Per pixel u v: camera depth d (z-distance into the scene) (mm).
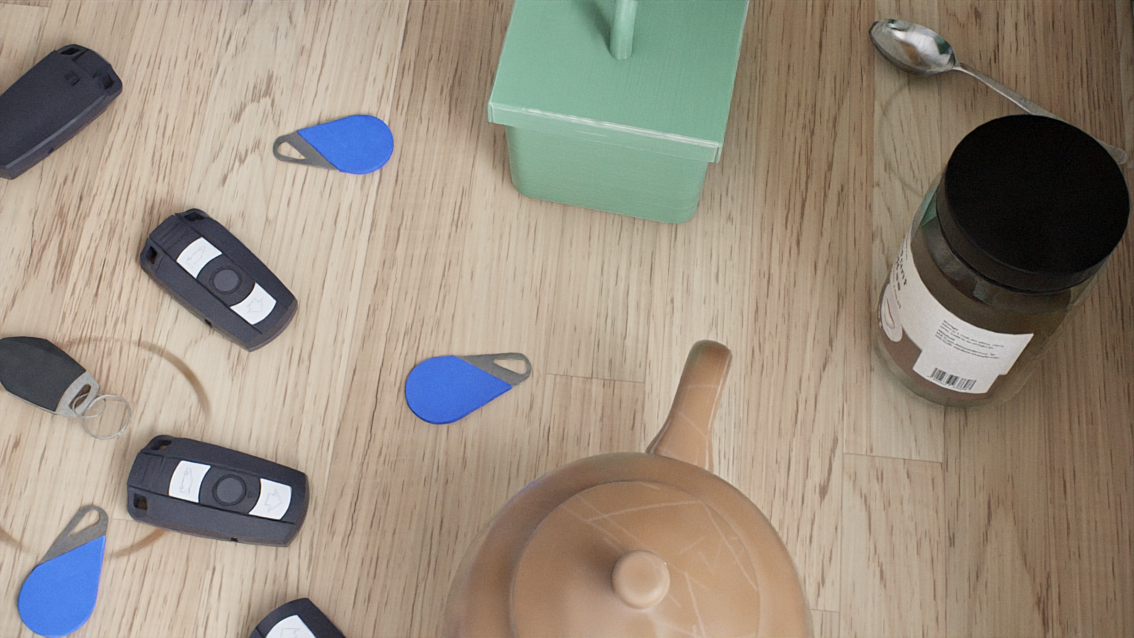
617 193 702
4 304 701
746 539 543
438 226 721
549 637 515
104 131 741
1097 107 755
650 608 511
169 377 687
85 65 741
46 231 717
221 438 675
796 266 715
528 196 723
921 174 737
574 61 656
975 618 646
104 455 671
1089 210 575
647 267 714
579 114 644
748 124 748
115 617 640
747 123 748
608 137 651
